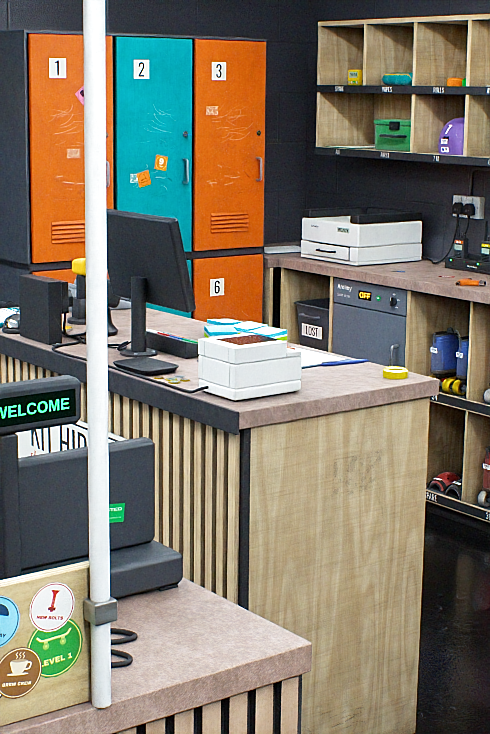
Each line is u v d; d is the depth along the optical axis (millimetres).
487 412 4861
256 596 3017
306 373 3283
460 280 4952
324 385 3152
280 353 3018
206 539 3054
